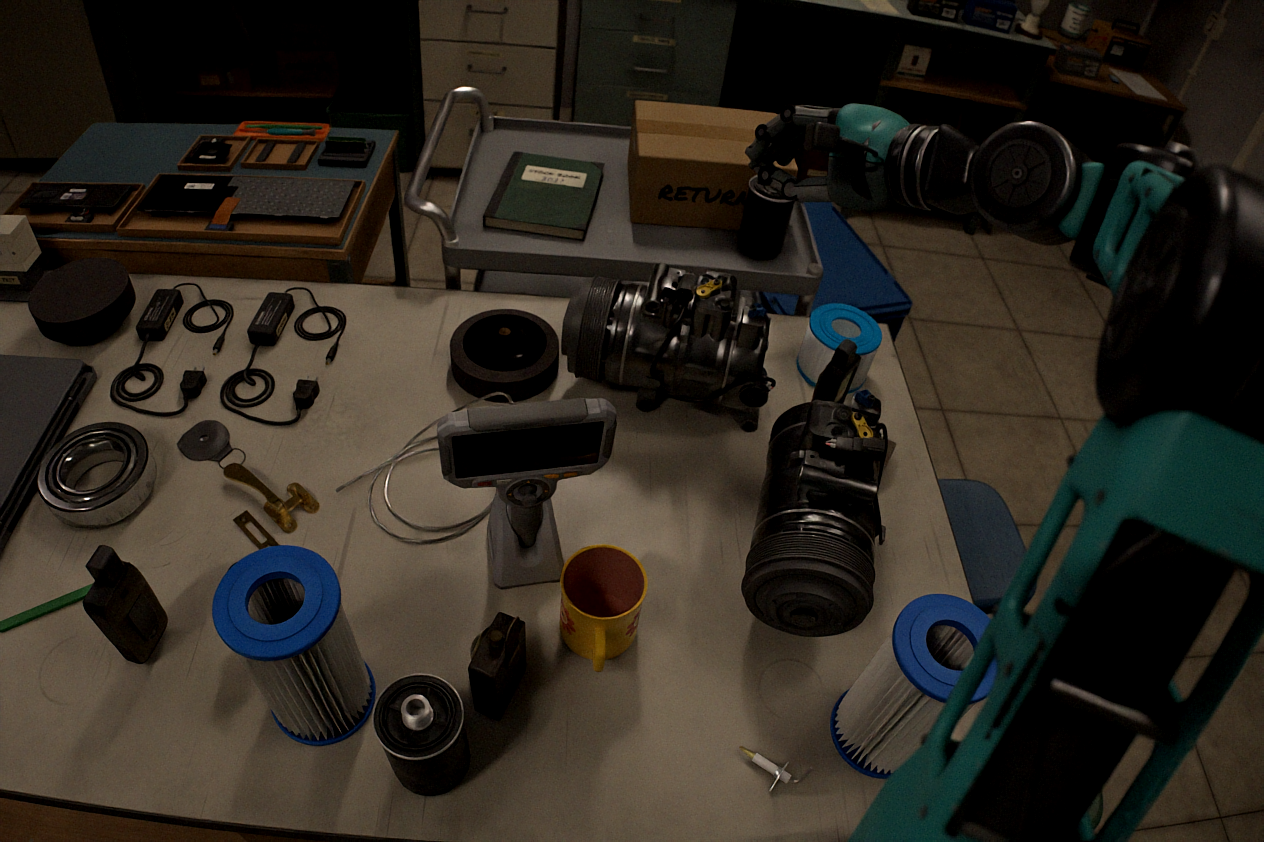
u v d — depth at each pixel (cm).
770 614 82.6
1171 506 24.4
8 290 111.1
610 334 100.6
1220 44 257.4
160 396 101.7
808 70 316.1
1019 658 27.7
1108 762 27.9
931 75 263.4
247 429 100.0
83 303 102.9
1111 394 27.0
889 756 76.9
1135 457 25.1
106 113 241.1
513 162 139.5
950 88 257.9
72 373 98.2
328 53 277.1
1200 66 269.0
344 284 121.5
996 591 133.8
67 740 69.9
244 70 270.3
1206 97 266.7
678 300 98.1
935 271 277.9
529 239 128.1
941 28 237.5
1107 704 27.0
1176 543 25.2
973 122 333.2
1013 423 229.6
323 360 110.0
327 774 72.8
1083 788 28.1
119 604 69.7
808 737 82.0
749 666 87.0
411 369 111.0
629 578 85.5
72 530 86.0
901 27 239.9
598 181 138.4
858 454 82.8
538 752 77.6
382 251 247.0
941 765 32.3
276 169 132.7
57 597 80.0
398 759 65.4
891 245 285.3
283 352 110.1
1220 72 258.5
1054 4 293.2
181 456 95.6
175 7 272.2
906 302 207.9
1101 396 28.1
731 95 319.4
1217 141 261.9
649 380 101.2
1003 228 48.9
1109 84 261.6
